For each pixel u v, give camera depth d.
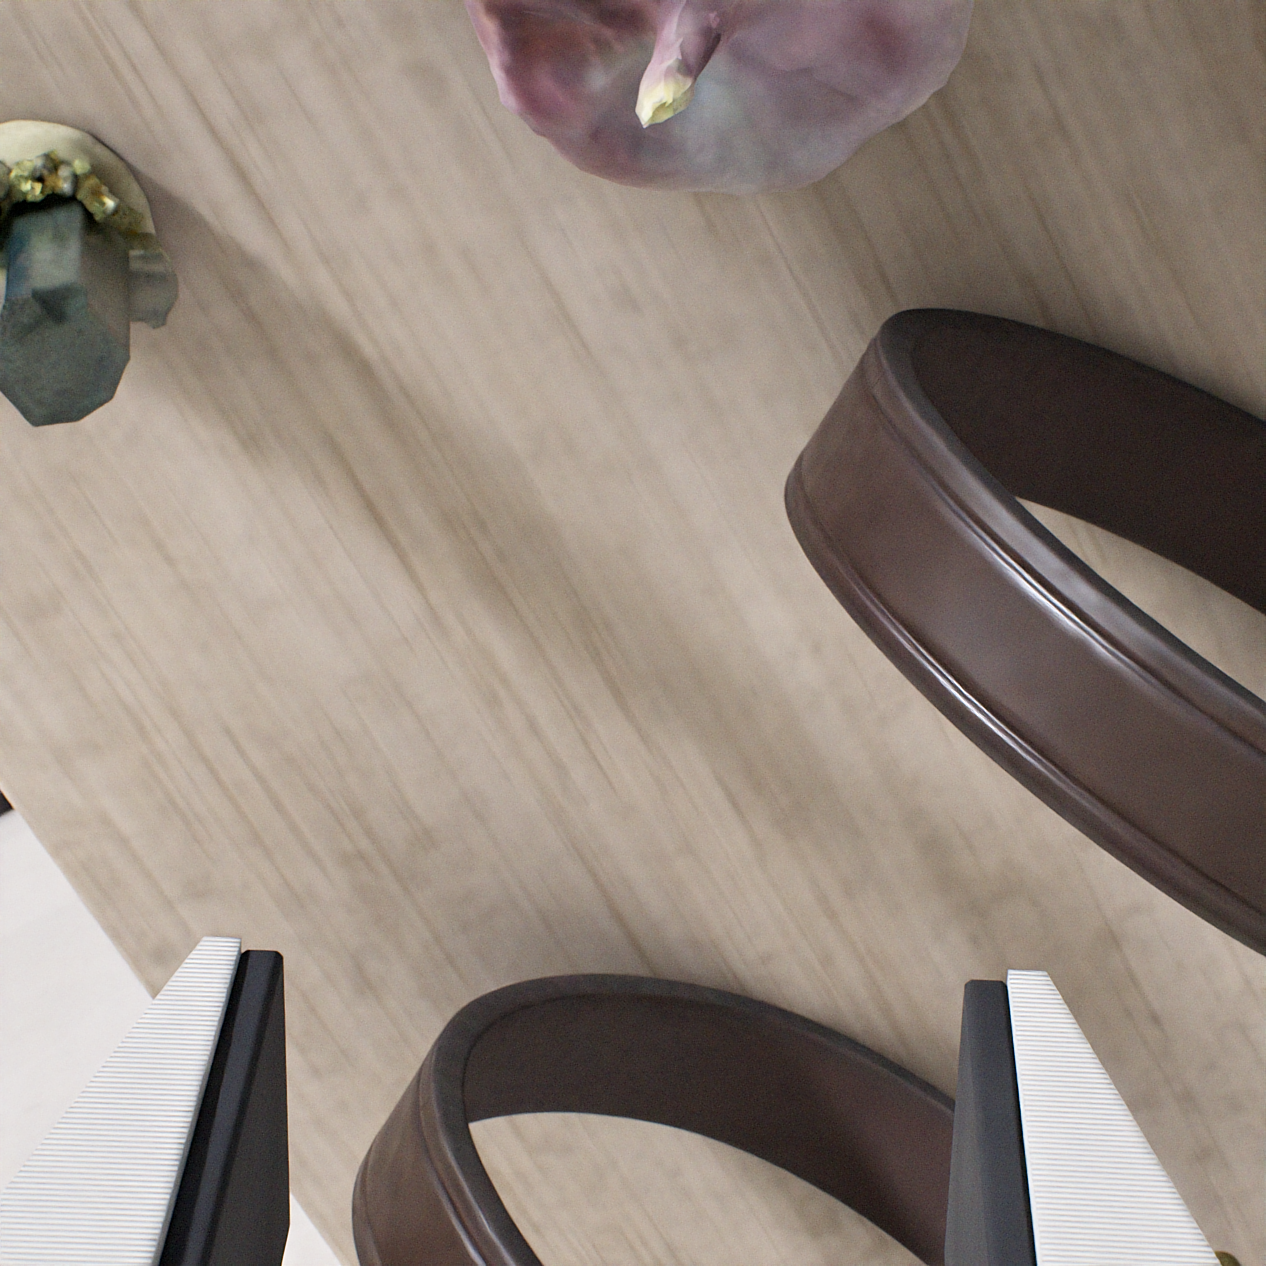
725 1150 0.438
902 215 0.380
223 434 0.381
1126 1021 0.436
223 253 0.371
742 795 0.413
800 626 0.403
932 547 0.319
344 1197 0.433
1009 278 0.385
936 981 0.429
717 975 0.425
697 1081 0.425
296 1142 0.428
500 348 0.381
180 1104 0.148
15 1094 1.074
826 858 0.419
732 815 0.414
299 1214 0.954
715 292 0.381
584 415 0.386
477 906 0.415
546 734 0.405
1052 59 0.373
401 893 0.413
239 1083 0.150
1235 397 0.396
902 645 0.320
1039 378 0.378
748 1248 0.445
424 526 0.390
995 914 0.426
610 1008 0.409
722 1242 0.444
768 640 0.403
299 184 0.368
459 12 0.362
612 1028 0.411
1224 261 0.388
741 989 0.426
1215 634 0.411
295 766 0.402
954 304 0.386
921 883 0.422
